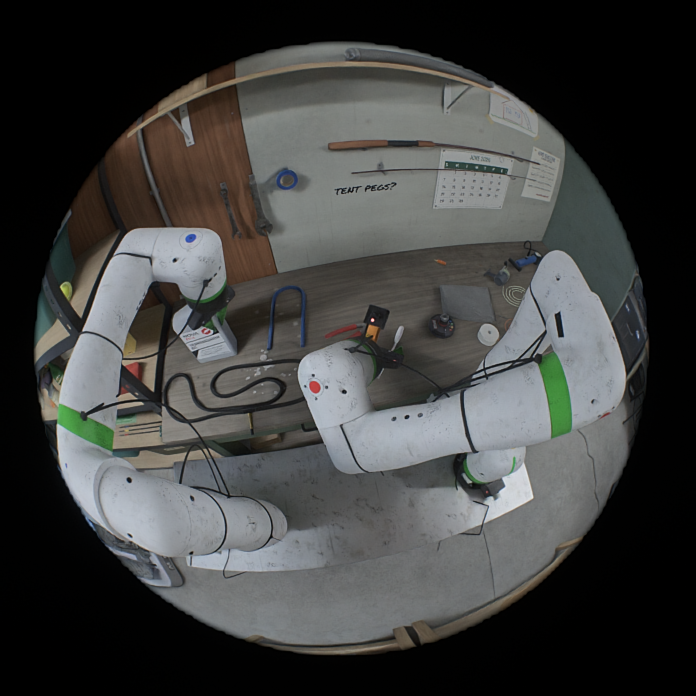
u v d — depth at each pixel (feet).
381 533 2.381
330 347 1.683
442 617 3.198
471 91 1.773
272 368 2.881
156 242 1.371
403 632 2.829
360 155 2.504
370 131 2.277
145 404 2.611
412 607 3.487
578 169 2.189
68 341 1.559
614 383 0.816
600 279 2.780
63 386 0.858
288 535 2.398
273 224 3.002
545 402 1.013
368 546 2.316
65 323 1.399
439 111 2.090
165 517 0.696
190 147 1.949
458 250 3.712
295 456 2.836
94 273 1.897
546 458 4.775
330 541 2.360
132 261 1.298
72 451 0.741
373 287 3.379
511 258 3.479
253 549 1.510
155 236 1.377
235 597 3.631
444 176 2.825
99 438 0.928
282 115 1.966
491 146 2.463
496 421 1.147
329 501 2.581
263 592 3.767
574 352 1.009
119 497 0.687
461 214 3.348
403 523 2.419
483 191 3.043
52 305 1.192
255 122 1.958
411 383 2.726
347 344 1.781
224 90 1.519
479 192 3.054
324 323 3.138
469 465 2.335
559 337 1.141
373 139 2.361
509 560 3.717
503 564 3.698
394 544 2.309
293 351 2.973
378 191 2.916
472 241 3.785
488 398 1.205
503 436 1.138
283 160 2.390
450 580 3.735
